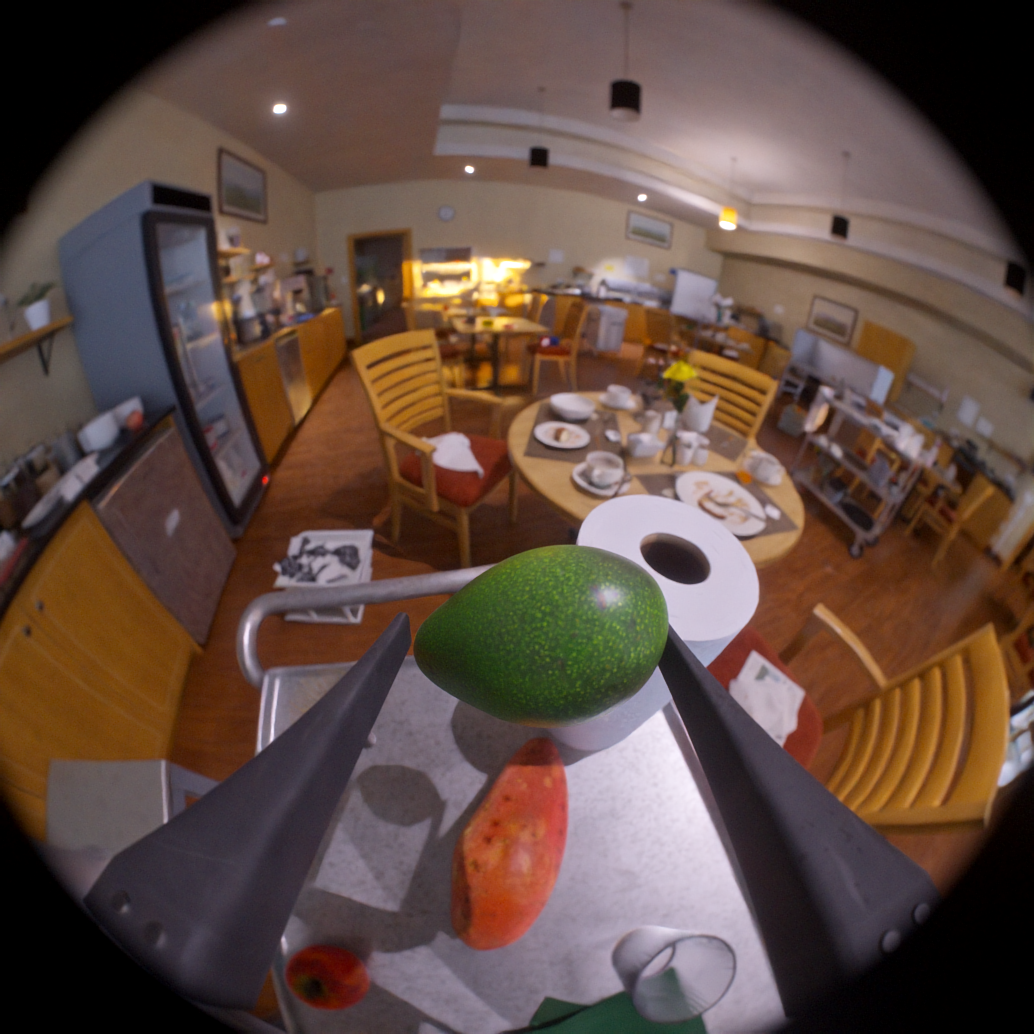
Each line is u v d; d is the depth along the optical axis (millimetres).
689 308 5927
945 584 1366
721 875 166
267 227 2470
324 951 93
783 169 2306
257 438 1826
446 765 275
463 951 130
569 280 5930
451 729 305
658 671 164
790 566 1614
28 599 267
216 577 1263
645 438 1018
